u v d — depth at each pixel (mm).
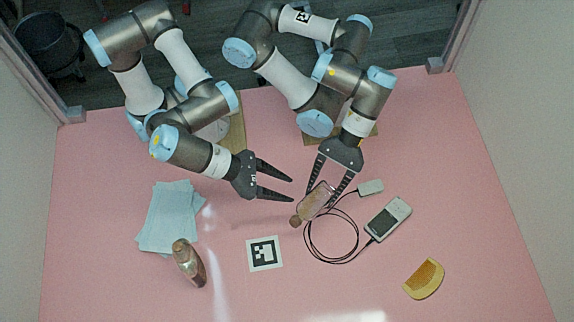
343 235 1135
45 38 2442
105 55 886
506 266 1087
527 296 1053
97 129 1303
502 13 1068
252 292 1074
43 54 2242
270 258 1112
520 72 1031
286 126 1291
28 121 1145
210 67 2550
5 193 997
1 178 990
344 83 931
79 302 1072
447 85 1345
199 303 1065
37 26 2375
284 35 2649
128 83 976
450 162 1224
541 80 959
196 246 1131
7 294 949
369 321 1036
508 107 1102
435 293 1062
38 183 1151
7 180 1013
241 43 962
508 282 1069
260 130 1287
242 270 1100
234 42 963
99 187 1215
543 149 986
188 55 912
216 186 1208
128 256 1123
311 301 1061
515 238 1119
